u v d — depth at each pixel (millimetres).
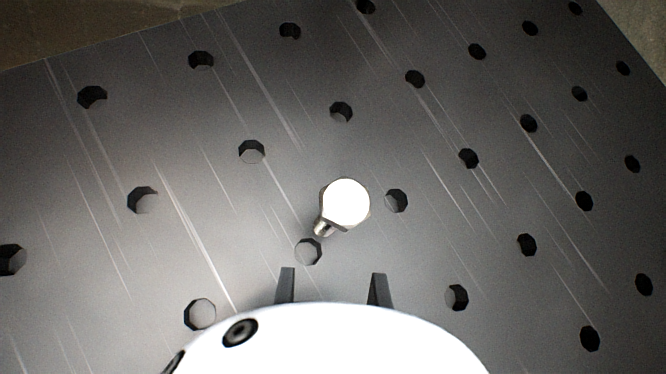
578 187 203
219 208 156
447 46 214
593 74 235
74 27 154
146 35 173
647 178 218
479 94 208
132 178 152
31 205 140
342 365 57
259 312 71
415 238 172
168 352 135
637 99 238
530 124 216
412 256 169
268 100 177
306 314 68
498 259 178
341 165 175
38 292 132
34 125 149
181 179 156
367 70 196
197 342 69
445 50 213
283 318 67
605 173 211
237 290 147
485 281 173
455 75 209
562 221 194
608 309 183
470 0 231
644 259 198
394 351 62
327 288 156
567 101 222
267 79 180
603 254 193
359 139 181
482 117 203
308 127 177
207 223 153
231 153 164
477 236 180
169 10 172
